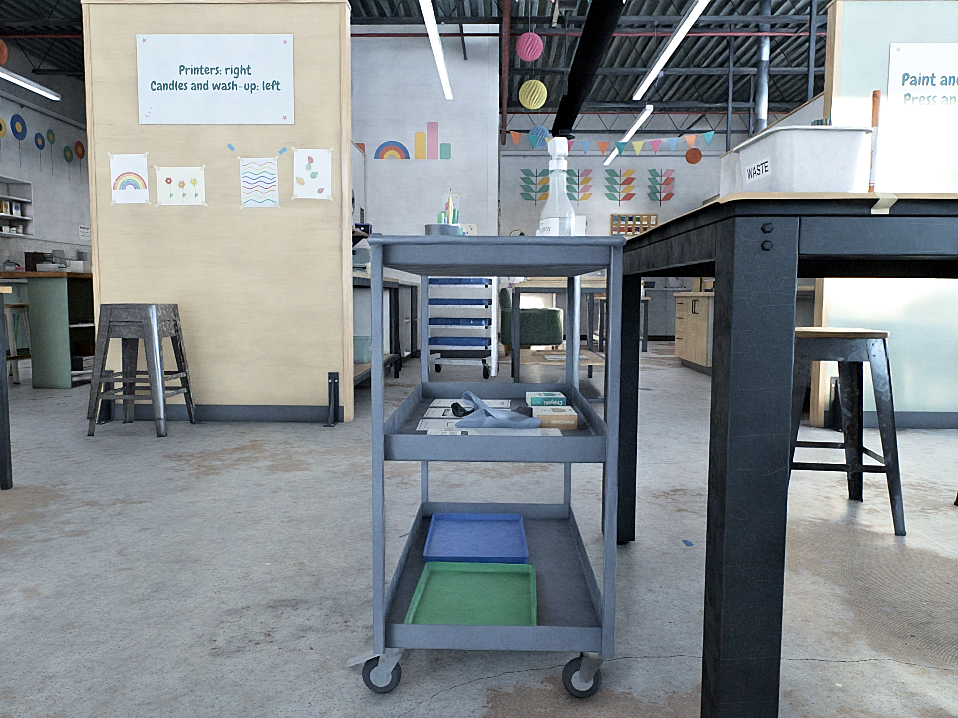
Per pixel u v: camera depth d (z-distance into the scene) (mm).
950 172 4098
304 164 4186
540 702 1355
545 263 1284
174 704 1341
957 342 4177
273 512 2525
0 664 1482
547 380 6515
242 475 3037
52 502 2629
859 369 2616
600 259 1280
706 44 9276
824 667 1490
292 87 4147
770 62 9947
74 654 1525
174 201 4224
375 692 1386
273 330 4274
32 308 5700
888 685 1422
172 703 1345
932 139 4085
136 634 1616
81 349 6308
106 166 4218
